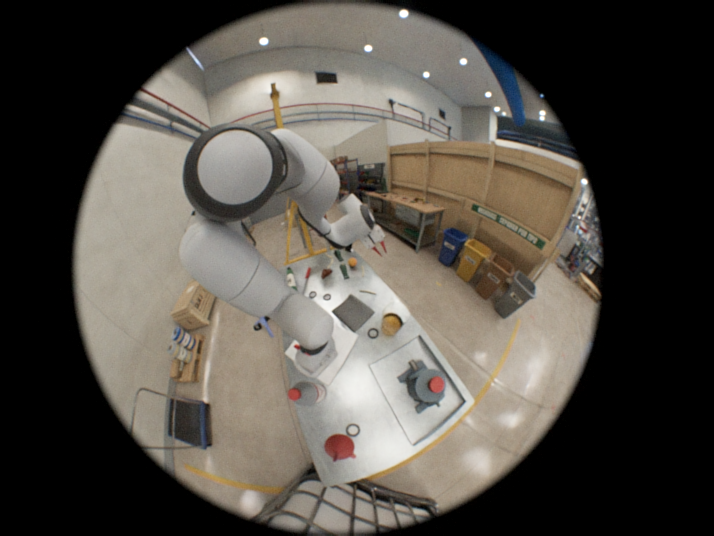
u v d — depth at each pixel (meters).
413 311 1.467
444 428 0.174
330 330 0.276
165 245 1.261
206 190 0.061
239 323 1.618
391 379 0.400
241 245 0.156
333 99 3.360
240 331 1.510
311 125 4.078
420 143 1.721
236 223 0.150
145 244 0.772
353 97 3.425
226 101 1.738
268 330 1.434
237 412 0.665
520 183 0.497
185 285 1.700
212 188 0.063
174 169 1.216
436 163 1.683
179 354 0.777
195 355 1.009
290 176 0.165
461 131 5.310
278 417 0.712
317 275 0.960
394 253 2.428
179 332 0.933
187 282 1.779
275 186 0.114
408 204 2.081
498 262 1.098
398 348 0.476
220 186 0.066
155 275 0.965
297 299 0.307
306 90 2.731
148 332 0.571
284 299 0.304
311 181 0.189
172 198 1.366
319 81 2.496
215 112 1.847
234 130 0.052
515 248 0.872
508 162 0.511
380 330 0.587
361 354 0.512
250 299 0.174
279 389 0.949
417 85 2.774
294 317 0.267
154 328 0.706
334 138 4.815
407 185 2.631
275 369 1.123
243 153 0.064
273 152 0.088
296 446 0.491
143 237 0.720
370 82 2.810
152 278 0.890
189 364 0.873
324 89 2.876
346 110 3.904
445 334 1.129
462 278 1.622
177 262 1.569
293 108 3.242
